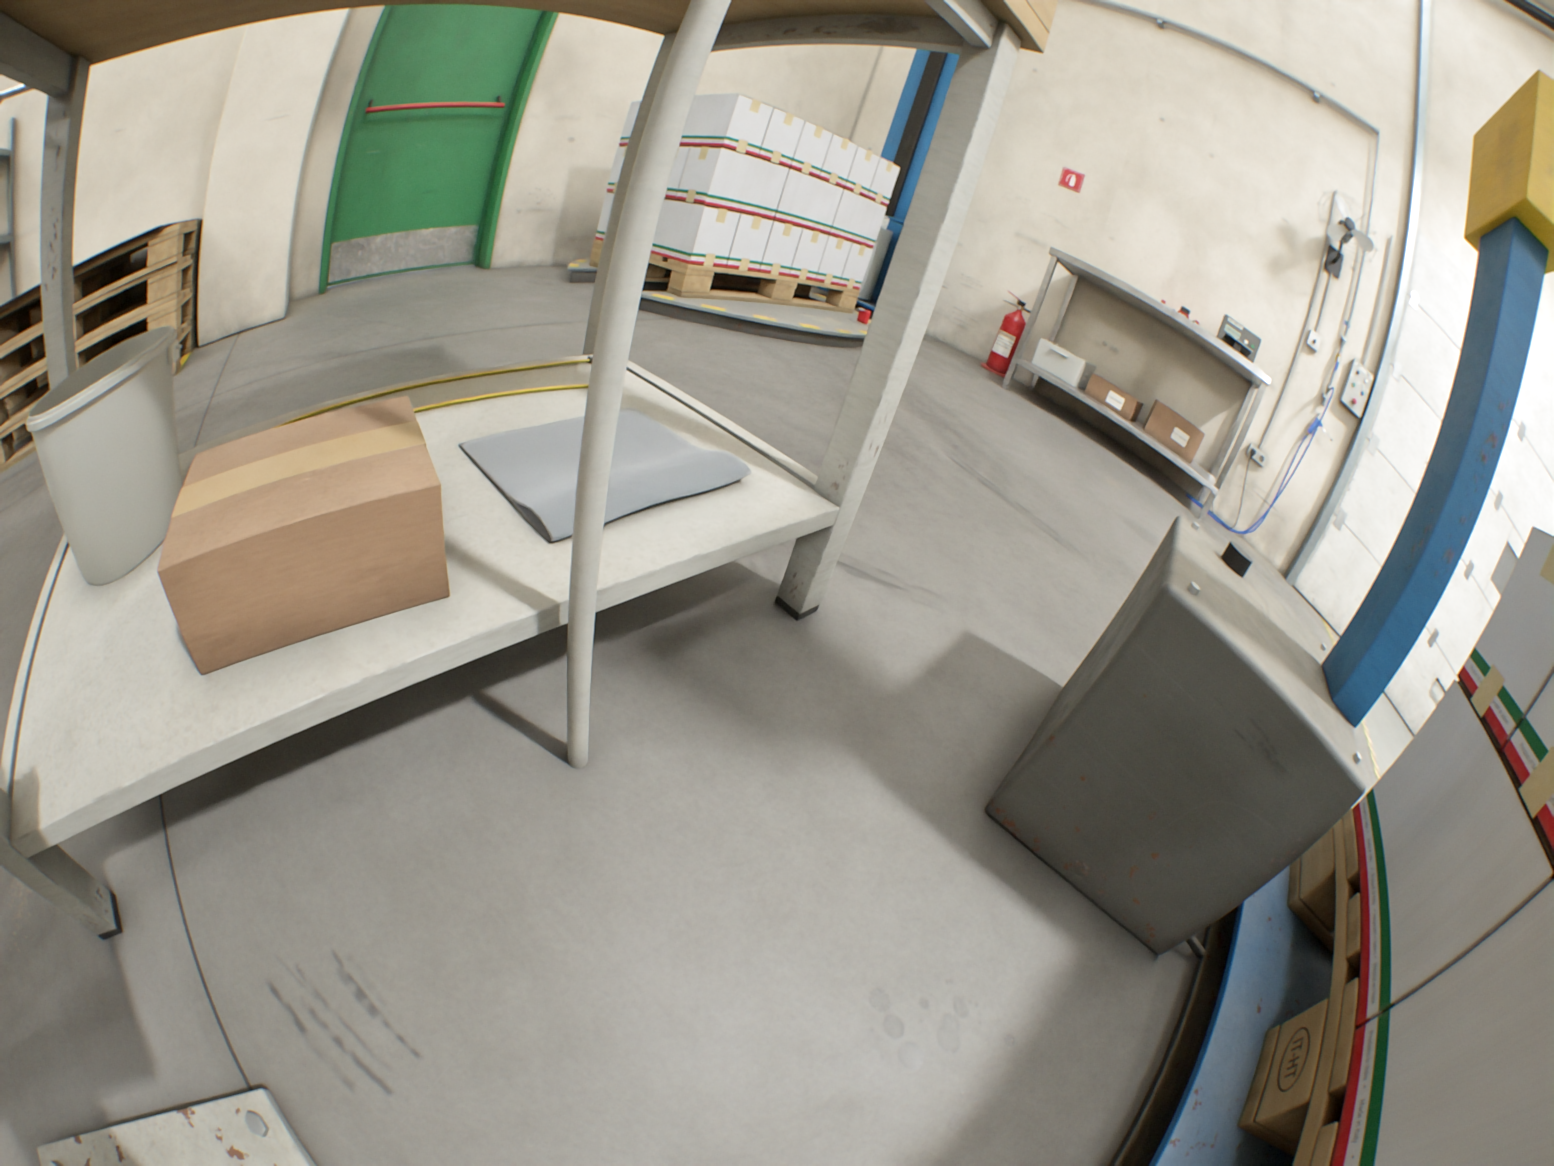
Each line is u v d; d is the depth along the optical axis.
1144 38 1.369
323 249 1.560
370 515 0.299
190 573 0.201
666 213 1.926
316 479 0.291
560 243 2.580
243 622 0.253
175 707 0.204
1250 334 1.802
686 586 0.761
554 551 0.461
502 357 1.293
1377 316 1.178
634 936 0.390
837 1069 0.326
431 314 1.542
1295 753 0.302
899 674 0.734
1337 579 1.930
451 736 0.481
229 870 0.257
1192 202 1.915
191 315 0.937
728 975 0.383
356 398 0.583
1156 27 1.229
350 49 0.826
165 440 0.265
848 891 0.473
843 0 0.348
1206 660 0.364
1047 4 0.254
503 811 0.442
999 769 0.640
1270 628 0.407
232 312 1.127
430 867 0.372
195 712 0.213
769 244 2.131
